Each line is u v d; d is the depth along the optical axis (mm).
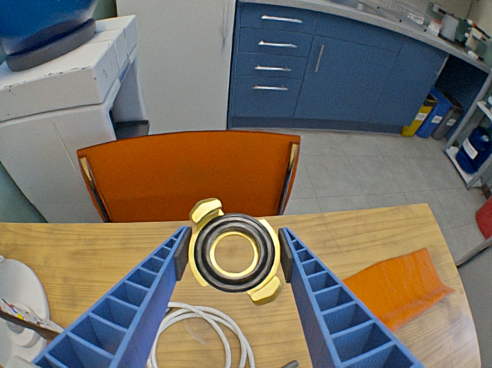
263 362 300
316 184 1491
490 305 395
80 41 367
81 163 388
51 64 328
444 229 1369
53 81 318
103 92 374
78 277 339
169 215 561
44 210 577
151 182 482
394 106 1600
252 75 1349
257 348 312
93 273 348
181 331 317
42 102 341
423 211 488
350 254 414
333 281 82
